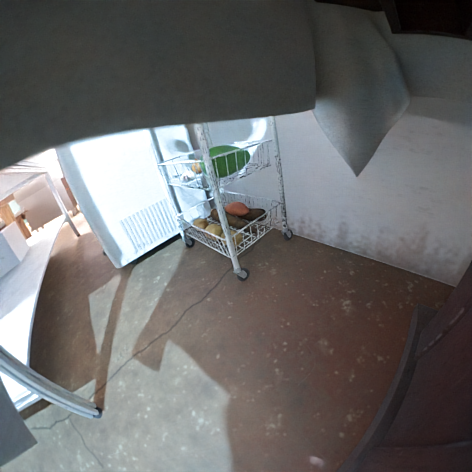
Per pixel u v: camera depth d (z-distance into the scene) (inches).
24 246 30.68
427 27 4.38
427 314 12.69
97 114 3.93
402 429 4.73
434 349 7.69
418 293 16.65
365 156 16.14
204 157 16.62
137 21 3.36
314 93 12.71
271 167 29.03
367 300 18.46
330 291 21.02
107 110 4.09
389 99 12.74
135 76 4.25
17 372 5.22
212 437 9.90
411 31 5.62
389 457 3.17
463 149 9.74
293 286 23.09
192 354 17.34
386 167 16.98
